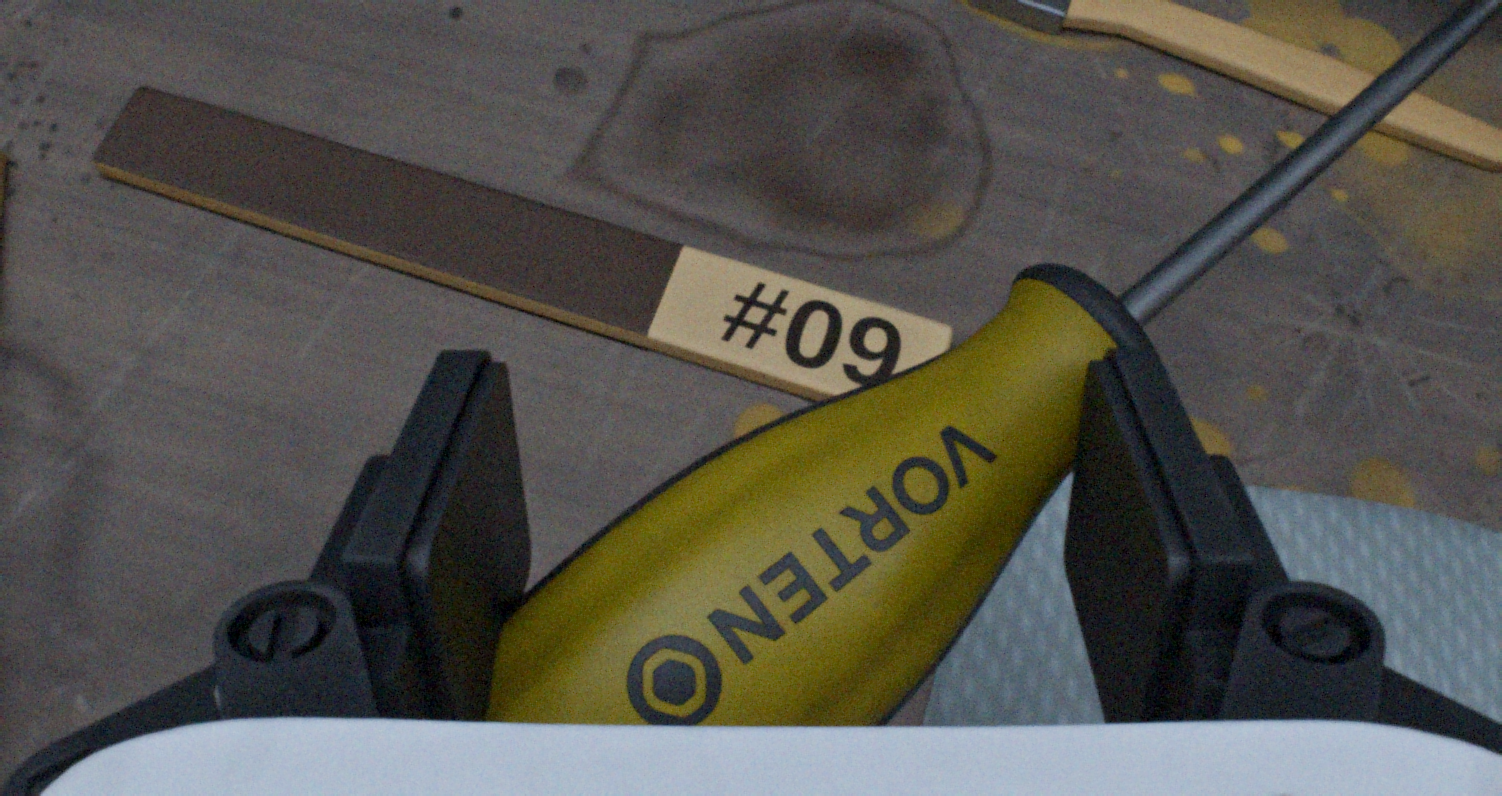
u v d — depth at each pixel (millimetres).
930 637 137
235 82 328
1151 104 336
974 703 260
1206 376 298
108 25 336
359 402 287
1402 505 284
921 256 310
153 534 270
